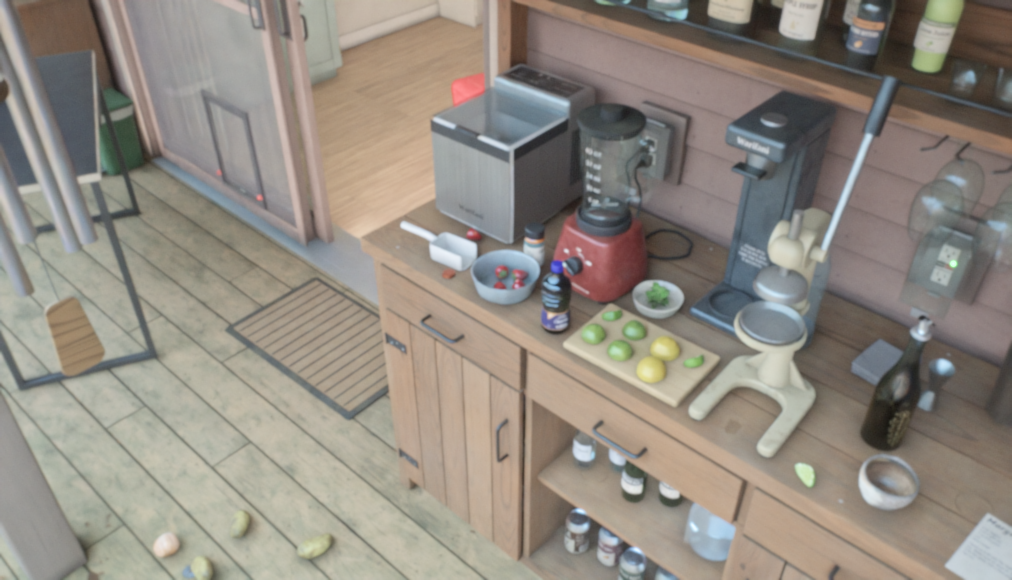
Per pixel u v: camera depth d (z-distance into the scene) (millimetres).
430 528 2479
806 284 1383
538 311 1818
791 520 1482
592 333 1701
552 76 2066
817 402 1605
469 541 2444
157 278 3442
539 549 2288
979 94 1330
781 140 1495
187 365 3030
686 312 1819
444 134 1953
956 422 1566
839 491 1436
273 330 3170
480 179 1947
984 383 1649
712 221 2057
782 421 1529
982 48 1417
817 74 1388
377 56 5301
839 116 1722
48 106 706
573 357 1702
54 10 3793
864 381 1651
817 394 1622
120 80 4148
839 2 1542
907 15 1473
